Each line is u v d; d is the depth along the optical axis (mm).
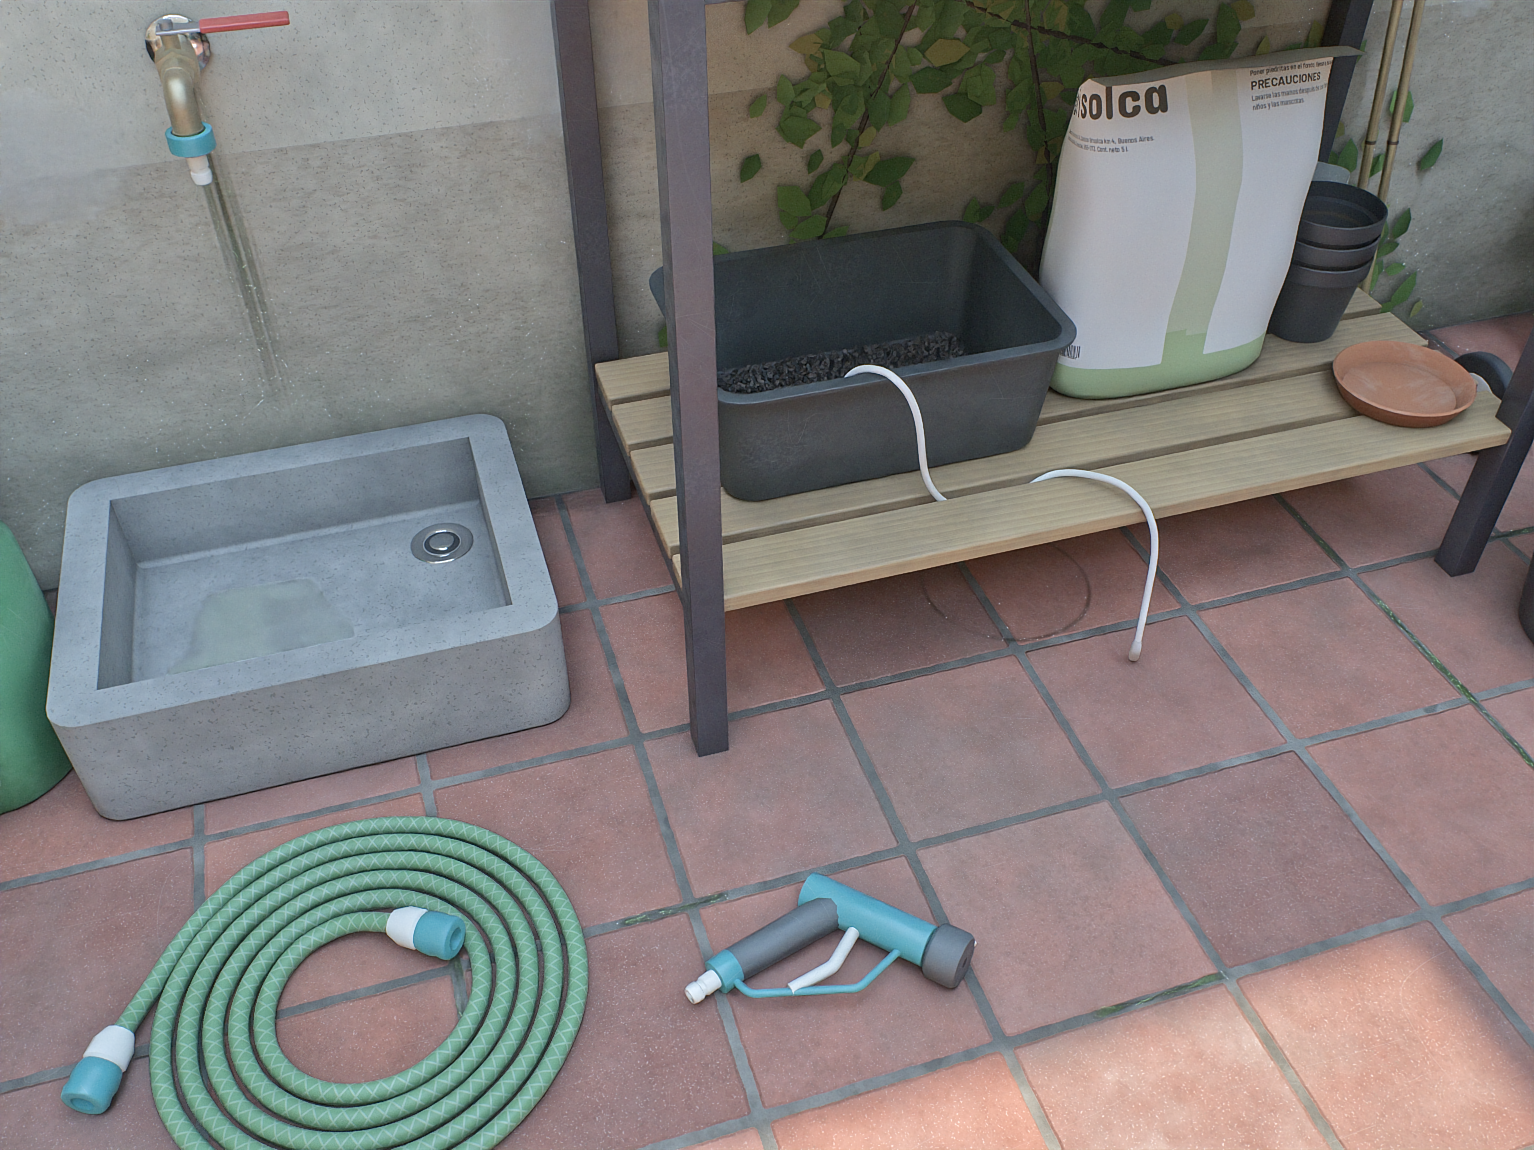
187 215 1267
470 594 1410
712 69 1333
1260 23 1490
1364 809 1255
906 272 1430
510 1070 1044
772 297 1398
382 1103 1024
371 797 1261
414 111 1271
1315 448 1346
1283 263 1358
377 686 1226
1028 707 1349
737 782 1276
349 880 1173
